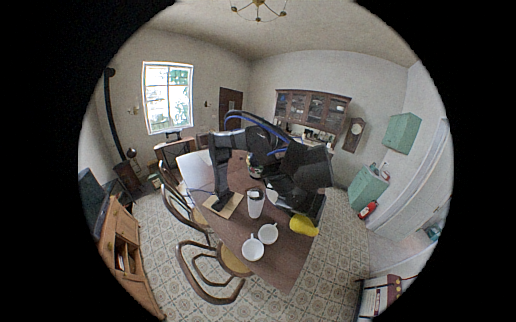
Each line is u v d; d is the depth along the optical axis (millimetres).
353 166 1715
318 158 117
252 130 158
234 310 244
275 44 1220
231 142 218
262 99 2541
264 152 158
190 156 1041
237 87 2353
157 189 1166
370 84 859
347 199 1672
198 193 580
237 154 1256
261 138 152
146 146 1127
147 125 1037
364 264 496
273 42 1156
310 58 1300
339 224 1143
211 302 88
